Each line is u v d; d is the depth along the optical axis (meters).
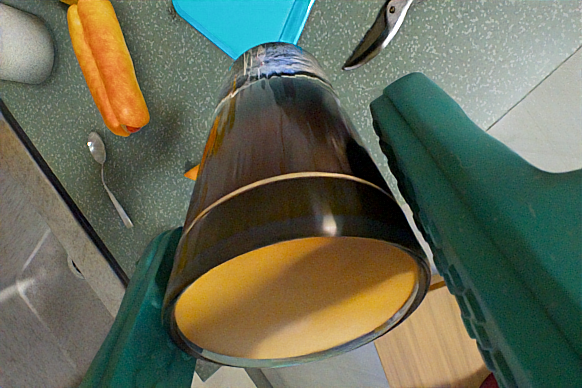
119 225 0.446
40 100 0.437
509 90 0.315
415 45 0.326
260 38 0.352
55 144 0.444
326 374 1.434
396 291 0.055
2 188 0.532
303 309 0.054
